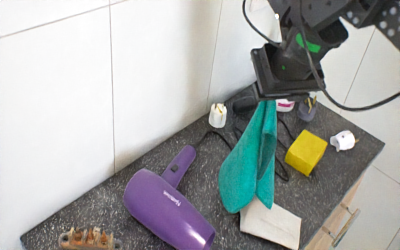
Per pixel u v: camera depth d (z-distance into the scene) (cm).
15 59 52.5
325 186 85.0
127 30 65.2
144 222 68.7
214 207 77.3
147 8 66.4
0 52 50.5
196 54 84.0
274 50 56.8
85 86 64.0
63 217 72.2
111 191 77.6
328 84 128.1
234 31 91.6
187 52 81.1
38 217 70.3
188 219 65.9
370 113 120.8
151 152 86.7
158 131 86.7
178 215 66.1
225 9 84.5
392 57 110.3
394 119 116.0
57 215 72.4
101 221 72.3
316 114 104.1
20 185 63.6
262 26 101.1
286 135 96.2
